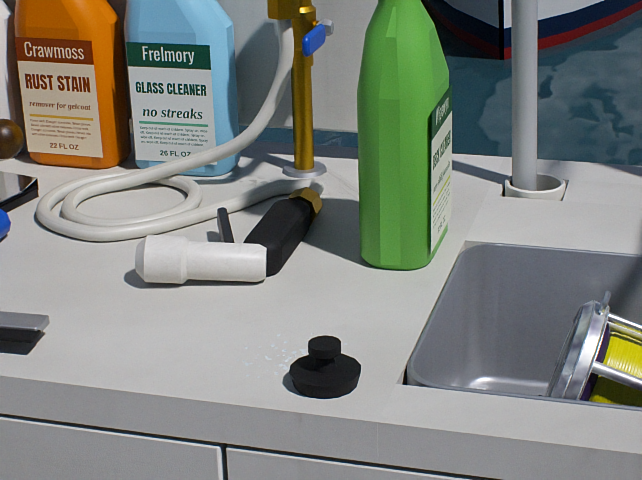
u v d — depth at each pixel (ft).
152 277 3.251
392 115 3.174
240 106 4.161
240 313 3.134
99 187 3.900
